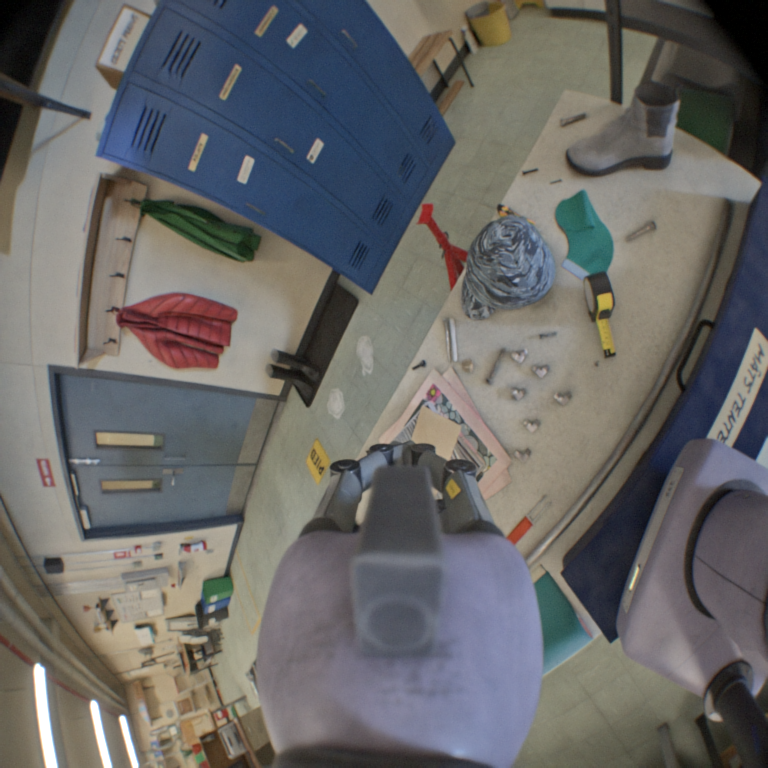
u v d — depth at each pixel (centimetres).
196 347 163.2
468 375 58.0
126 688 383.2
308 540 7.3
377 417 170.4
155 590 279.1
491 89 101.6
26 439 91.6
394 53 72.3
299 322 207.8
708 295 19.0
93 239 74.2
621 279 32.7
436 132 115.4
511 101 94.3
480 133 113.2
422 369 66.7
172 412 185.8
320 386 212.9
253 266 155.9
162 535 239.2
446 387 60.5
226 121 65.8
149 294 120.4
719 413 16.9
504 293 42.5
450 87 123.1
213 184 80.6
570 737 70.5
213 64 46.3
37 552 124.9
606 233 33.3
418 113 102.4
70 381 110.8
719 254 14.7
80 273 71.6
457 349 59.9
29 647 104.4
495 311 53.1
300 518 228.2
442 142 122.0
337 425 196.8
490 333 54.1
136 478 190.8
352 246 143.6
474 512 8.6
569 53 56.6
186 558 288.6
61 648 145.2
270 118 74.5
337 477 12.5
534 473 47.1
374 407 172.4
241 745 192.8
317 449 212.7
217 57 45.0
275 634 5.6
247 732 196.3
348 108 86.8
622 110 22.2
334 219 126.0
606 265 34.5
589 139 28.5
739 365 13.3
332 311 205.6
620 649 65.6
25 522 107.3
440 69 113.4
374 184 123.4
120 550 203.4
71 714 140.5
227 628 408.3
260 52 51.6
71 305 86.4
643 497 26.8
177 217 98.3
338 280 203.1
